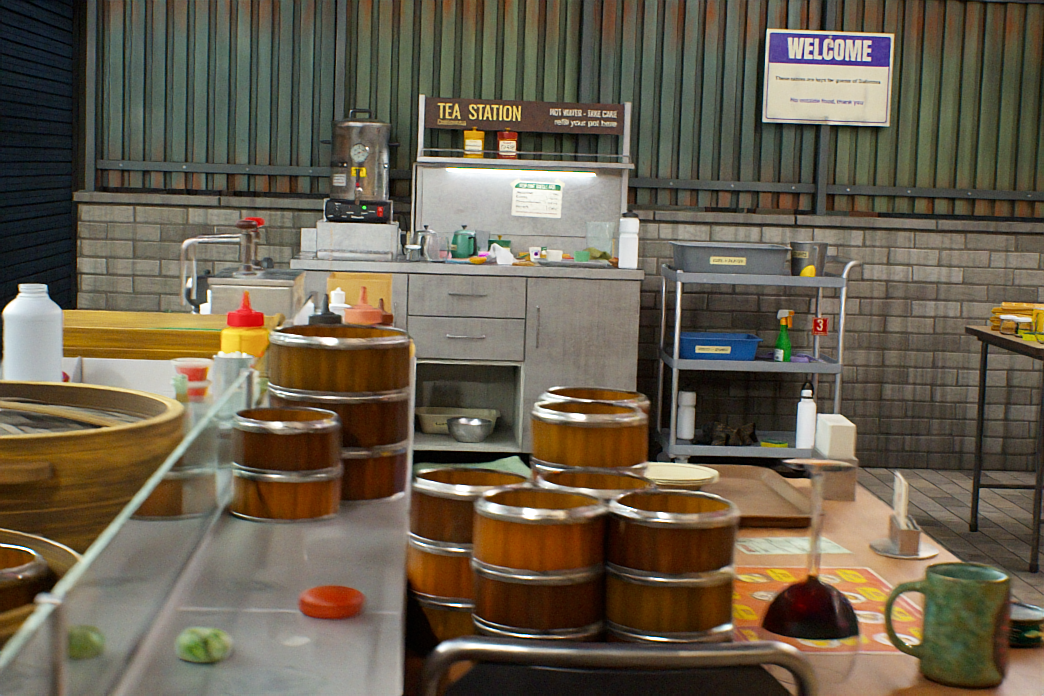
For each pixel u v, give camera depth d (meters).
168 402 1.982
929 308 7.825
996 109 7.880
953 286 7.820
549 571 1.702
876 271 7.795
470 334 7.082
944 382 7.863
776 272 7.238
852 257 7.783
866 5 7.779
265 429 2.064
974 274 7.819
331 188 7.334
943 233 7.796
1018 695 1.766
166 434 1.858
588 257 7.185
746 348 7.297
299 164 7.720
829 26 7.725
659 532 1.709
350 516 2.137
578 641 1.721
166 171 7.714
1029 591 5.609
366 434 2.202
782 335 7.323
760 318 7.789
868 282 7.799
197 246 7.625
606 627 1.760
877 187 7.851
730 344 7.289
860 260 7.787
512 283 7.070
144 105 7.667
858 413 7.858
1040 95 7.873
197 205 7.590
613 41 7.737
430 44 7.695
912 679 1.810
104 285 7.619
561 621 1.710
